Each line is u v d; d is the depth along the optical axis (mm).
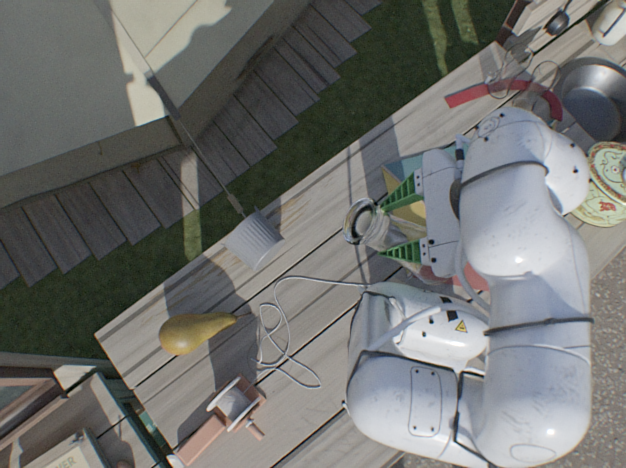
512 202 360
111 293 1788
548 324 331
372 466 800
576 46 1376
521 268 358
